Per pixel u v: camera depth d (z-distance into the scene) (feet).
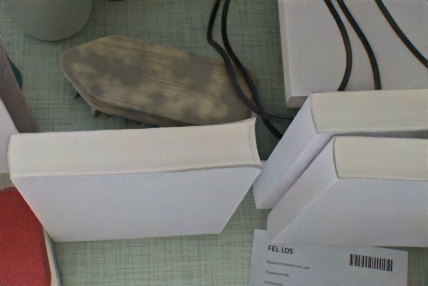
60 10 1.681
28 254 1.591
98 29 1.874
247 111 1.675
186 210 1.432
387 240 1.690
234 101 1.680
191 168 1.136
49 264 1.602
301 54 1.666
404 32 1.691
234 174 1.182
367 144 1.182
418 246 1.770
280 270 1.719
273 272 1.716
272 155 1.528
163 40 1.885
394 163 1.175
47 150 1.120
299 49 1.671
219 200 1.364
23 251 1.592
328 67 1.655
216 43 1.755
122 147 1.135
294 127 1.310
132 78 1.670
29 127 1.554
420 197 1.272
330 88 1.637
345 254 1.749
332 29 1.690
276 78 1.885
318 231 1.589
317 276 1.724
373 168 1.168
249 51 1.902
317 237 1.658
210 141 1.154
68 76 1.683
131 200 1.302
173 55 1.701
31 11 1.671
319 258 1.739
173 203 1.357
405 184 1.186
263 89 1.870
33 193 1.200
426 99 1.221
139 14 1.902
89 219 1.447
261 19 1.937
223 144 1.155
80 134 1.134
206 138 1.155
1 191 1.637
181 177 1.167
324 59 1.662
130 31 1.883
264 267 1.717
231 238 1.733
